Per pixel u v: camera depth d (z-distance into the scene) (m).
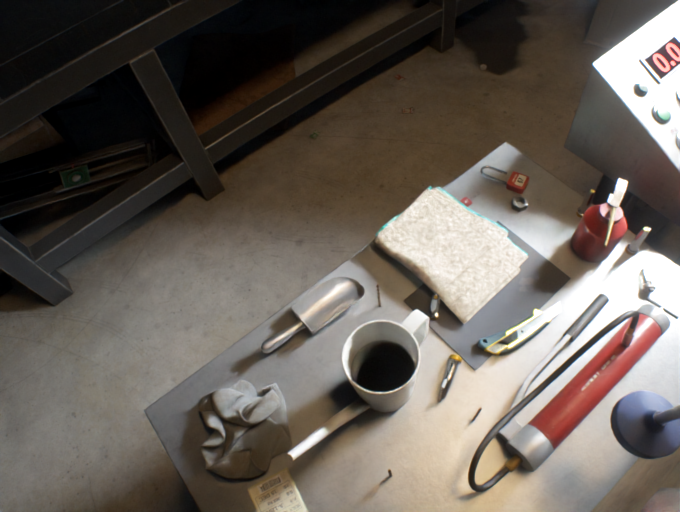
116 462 1.591
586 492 0.676
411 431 0.759
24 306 1.992
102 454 1.611
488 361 0.804
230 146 2.042
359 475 0.733
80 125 2.609
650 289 0.815
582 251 0.864
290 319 0.892
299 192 2.133
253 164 2.259
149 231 2.124
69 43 1.344
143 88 1.601
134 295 1.952
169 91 1.674
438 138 2.206
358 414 0.726
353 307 0.890
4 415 1.730
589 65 2.364
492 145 2.146
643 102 0.838
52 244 1.795
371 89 2.441
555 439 0.677
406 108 2.334
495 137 2.170
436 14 2.298
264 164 2.250
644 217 1.662
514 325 0.816
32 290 2.033
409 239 0.915
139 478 1.554
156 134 2.470
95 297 1.971
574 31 2.526
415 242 0.909
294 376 0.833
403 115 2.312
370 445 0.756
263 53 2.722
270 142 2.324
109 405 1.707
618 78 0.840
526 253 0.895
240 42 2.815
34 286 1.831
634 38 0.869
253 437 0.779
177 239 2.080
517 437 0.692
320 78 2.112
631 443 0.489
